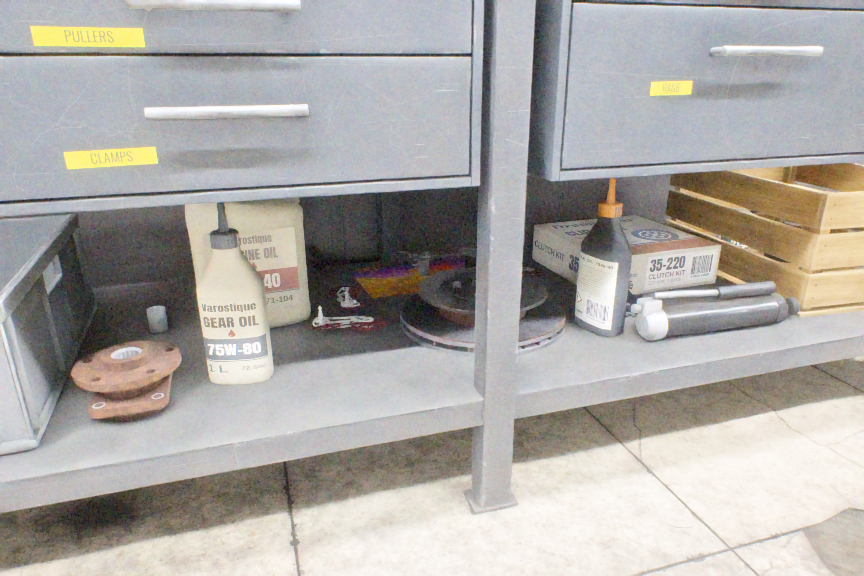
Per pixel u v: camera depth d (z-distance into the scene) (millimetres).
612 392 933
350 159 691
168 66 605
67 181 612
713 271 1313
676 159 823
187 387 901
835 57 846
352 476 1013
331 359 986
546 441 1105
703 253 1286
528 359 982
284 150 666
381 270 1420
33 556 849
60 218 1103
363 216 1470
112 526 904
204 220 998
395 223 1425
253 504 949
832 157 905
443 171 729
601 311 1049
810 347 1035
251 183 667
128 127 613
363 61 659
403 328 1087
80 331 1050
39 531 895
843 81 864
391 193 1398
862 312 1164
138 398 805
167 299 1247
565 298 1242
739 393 1265
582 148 775
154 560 841
